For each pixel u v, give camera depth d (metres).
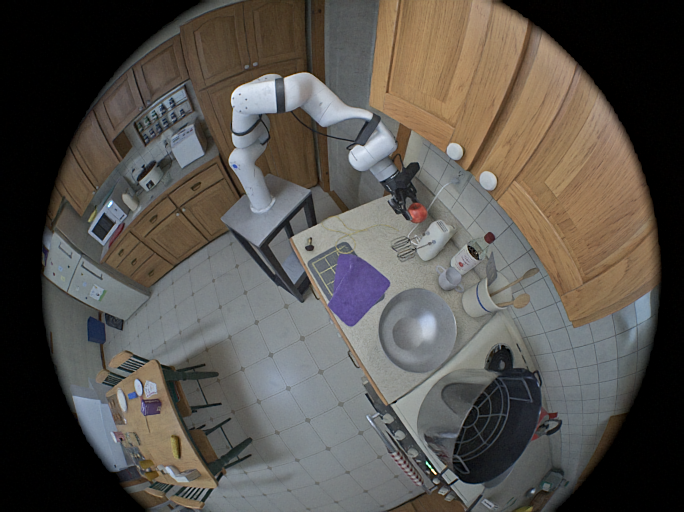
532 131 0.119
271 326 1.485
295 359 1.395
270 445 1.080
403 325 0.628
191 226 1.363
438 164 0.634
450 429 0.306
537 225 0.189
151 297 1.475
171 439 0.421
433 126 0.266
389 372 0.570
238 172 0.558
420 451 0.472
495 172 0.217
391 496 0.886
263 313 1.522
